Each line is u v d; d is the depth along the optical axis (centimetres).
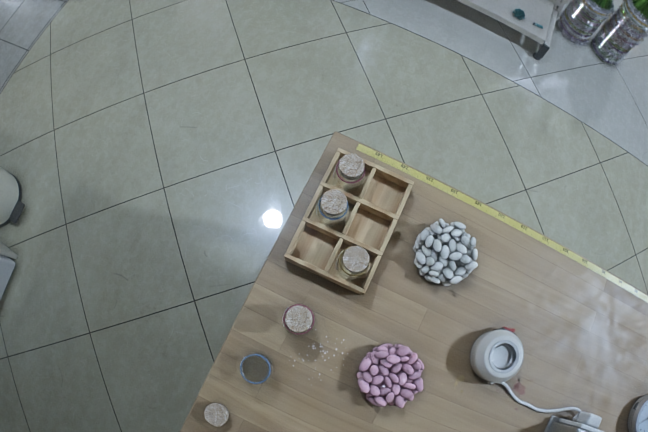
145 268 167.2
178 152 178.0
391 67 190.2
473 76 191.4
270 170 177.7
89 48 188.5
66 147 176.9
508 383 76.0
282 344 76.4
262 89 185.4
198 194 174.5
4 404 150.5
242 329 76.6
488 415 74.6
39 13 193.8
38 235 168.0
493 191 179.5
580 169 184.0
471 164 181.7
